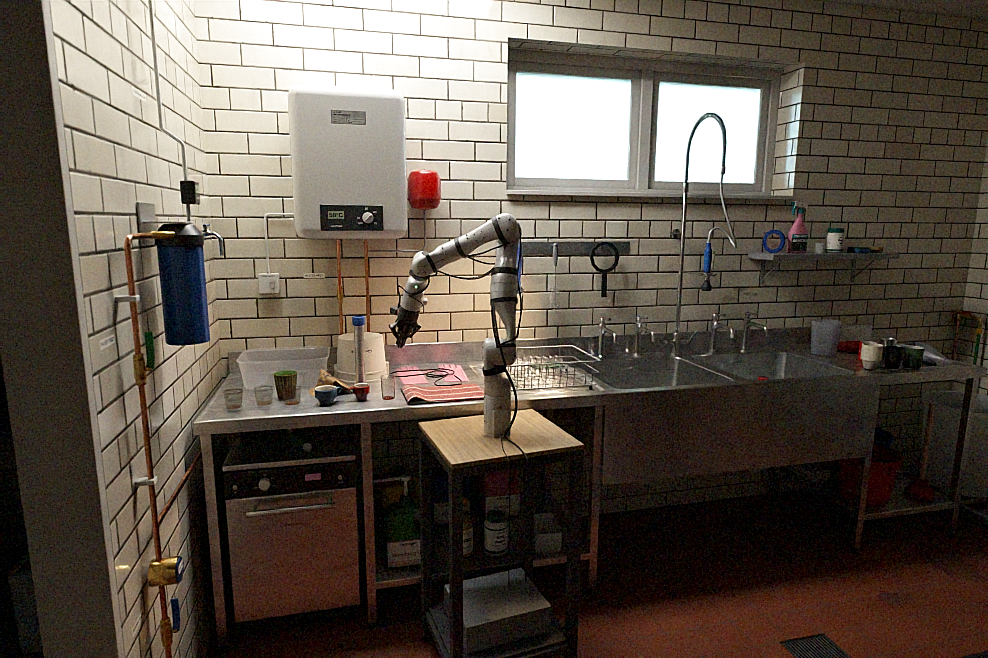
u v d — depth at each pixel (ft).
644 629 7.711
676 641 7.494
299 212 7.532
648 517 10.645
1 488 8.275
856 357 10.183
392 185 7.735
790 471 11.033
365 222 7.669
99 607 4.496
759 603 8.255
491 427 6.556
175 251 5.528
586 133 10.163
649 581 8.744
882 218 11.150
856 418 8.971
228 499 6.981
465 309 9.472
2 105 3.820
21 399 4.131
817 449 8.888
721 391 8.272
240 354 8.701
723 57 9.932
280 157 8.432
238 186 8.362
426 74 8.724
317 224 7.590
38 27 3.797
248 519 7.068
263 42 8.134
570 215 9.636
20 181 3.913
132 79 5.388
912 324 11.758
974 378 9.493
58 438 4.230
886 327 11.612
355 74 8.488
